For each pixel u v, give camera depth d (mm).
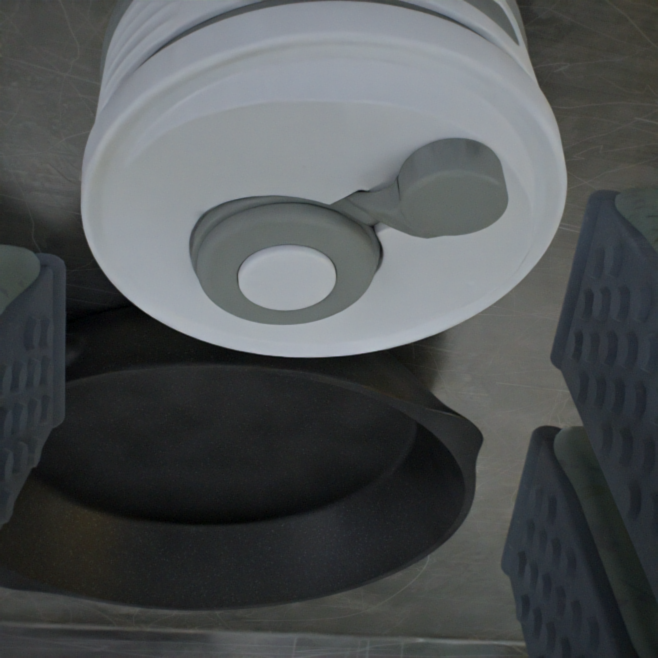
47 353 100
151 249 199
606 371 89
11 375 86
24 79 322
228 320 220
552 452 105
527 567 104
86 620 701
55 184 361
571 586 92
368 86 162
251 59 163
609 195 96
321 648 745
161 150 175
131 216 191
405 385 414
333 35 159
